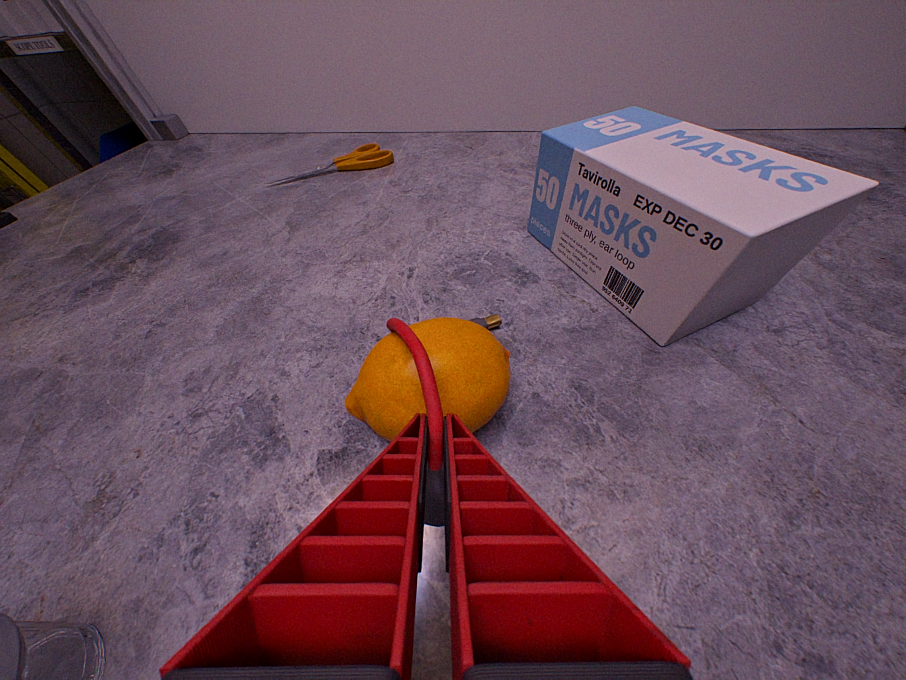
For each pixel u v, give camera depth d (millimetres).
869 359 205
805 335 220
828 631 130
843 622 131
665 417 192
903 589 136
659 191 183
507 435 193
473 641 57
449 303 271
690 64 401
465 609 51
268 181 466
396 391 147
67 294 328
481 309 263
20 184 943
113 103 1202
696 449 179
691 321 206
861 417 182
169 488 191
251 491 185
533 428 195
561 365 222
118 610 155
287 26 471
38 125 864
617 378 212
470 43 436
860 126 408
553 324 246
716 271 170
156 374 249
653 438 185
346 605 54
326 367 239
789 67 383
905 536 147
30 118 852
